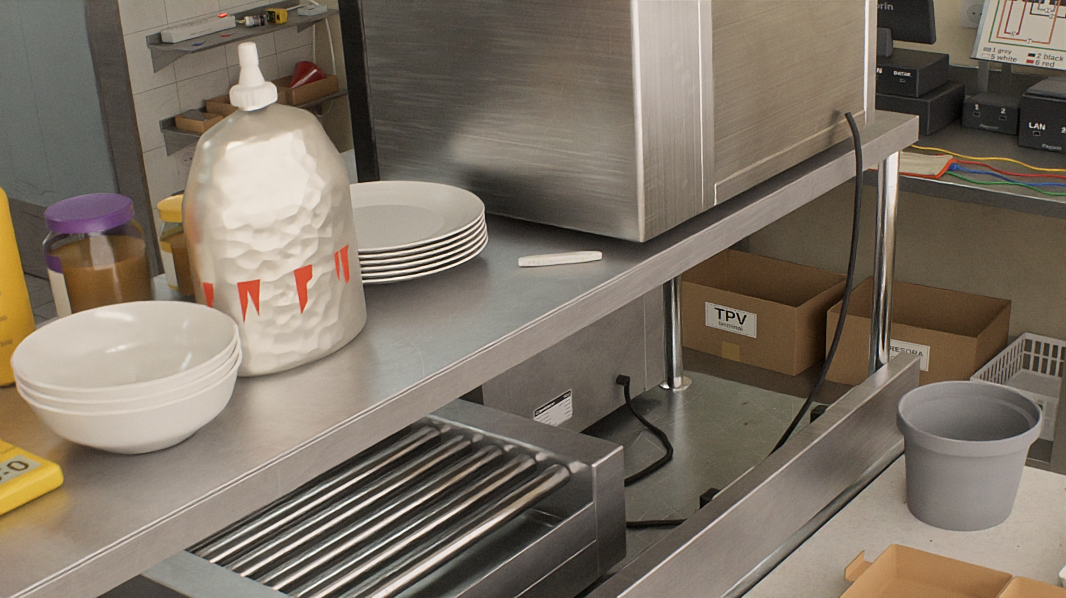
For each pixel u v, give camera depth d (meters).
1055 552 1.661
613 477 1.581
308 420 1.057
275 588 1.377
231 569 1.400
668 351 2.057
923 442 1.670
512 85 1.337
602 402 1.944
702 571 1.537
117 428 0.969
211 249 1.073
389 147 1.462
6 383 1.129
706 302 3.572
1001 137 3.136
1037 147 3.043
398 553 1.438
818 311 3.494
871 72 1.612
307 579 1.408
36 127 4.565
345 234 1.144
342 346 1.171
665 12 1.263
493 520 1.478
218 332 1.062
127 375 1.078
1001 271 3.647
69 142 4.488
